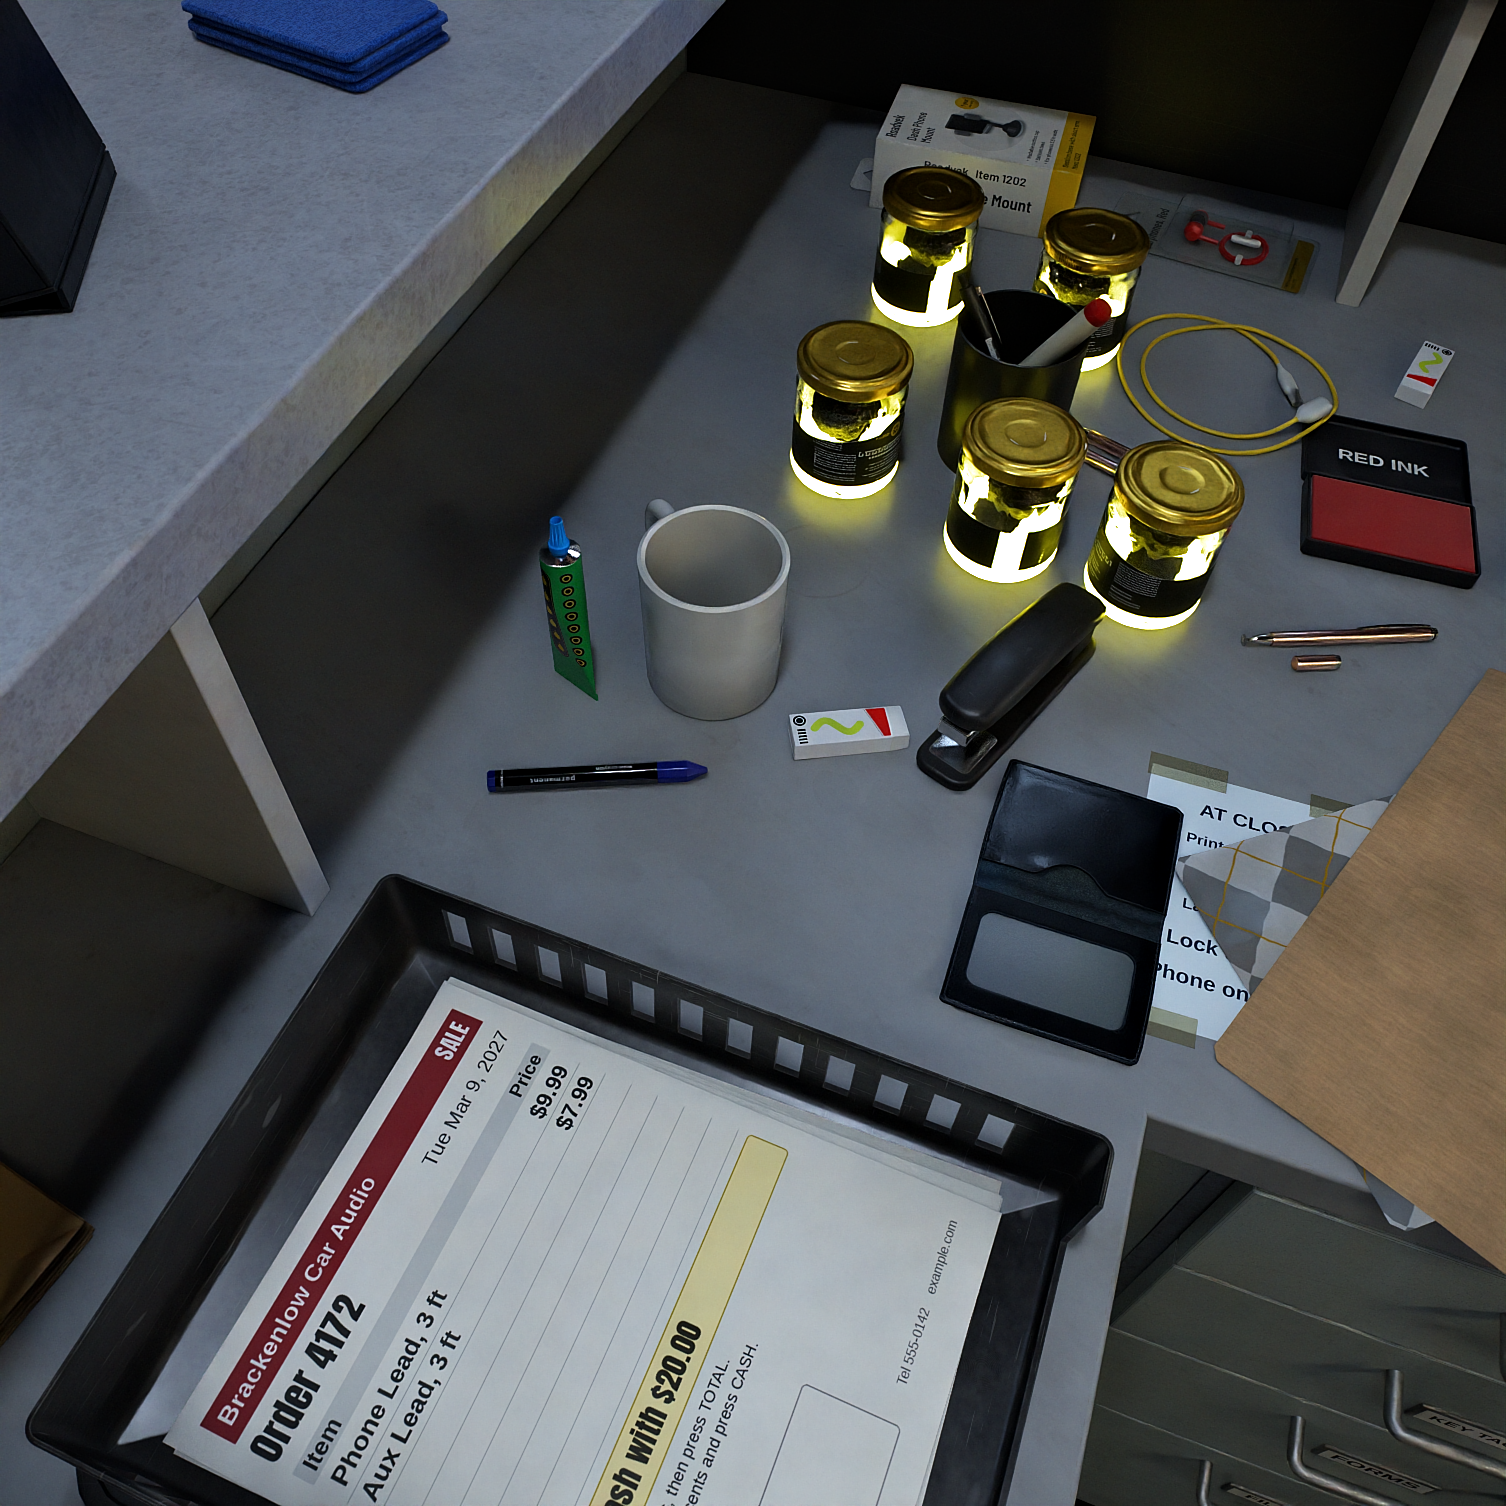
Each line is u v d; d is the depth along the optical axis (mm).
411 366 907
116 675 423
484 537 818
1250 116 1077
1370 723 745
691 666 693
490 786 690
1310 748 733
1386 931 657
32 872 659
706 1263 540
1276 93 1058
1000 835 686
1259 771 722
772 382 923
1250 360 956
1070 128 1042
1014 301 836
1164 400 923
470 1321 523
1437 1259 605
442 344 939
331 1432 497
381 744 715
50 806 661
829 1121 584
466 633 768
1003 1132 590
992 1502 494
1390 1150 587
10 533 416
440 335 932
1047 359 814
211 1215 525
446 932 611
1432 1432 782
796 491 852
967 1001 626
